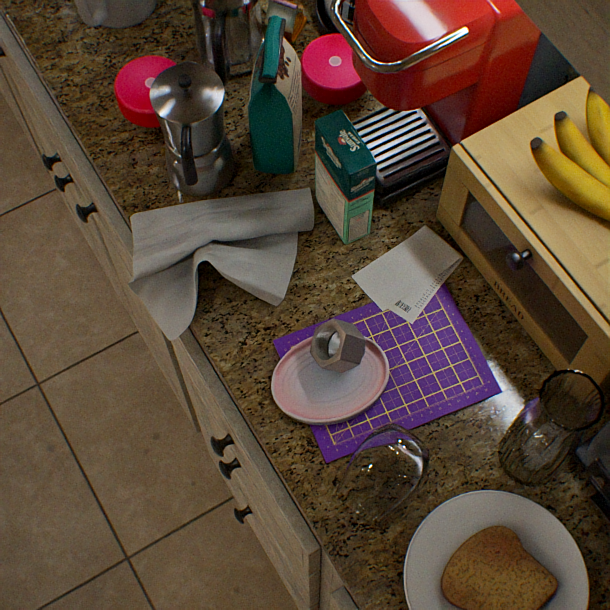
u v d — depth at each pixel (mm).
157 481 2099
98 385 2194
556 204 1122
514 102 1253
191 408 1889
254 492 1478
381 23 1065
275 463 1176
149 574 2016
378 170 1300
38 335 2247
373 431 1187
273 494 1217
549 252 1103
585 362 1132
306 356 1224
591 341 1094
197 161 1265
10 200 2402
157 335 1659
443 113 1298
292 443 1185
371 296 1265
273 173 1345
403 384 1212
